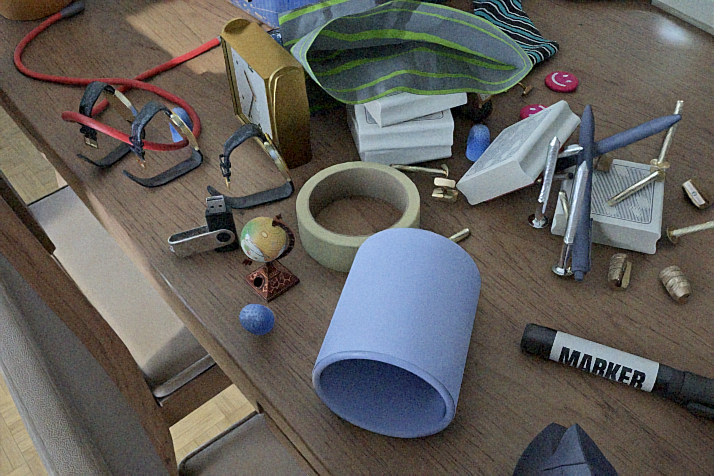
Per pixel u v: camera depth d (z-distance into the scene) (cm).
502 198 57.3
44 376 32.4
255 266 53.2
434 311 39.5
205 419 128.5
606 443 42.0
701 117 63.8
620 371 43.6
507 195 57.6
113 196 59.5
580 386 44.8
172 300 54.0
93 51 76.5
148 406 81.4
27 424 31.8
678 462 40.9
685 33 74.0
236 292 51.5
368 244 44.3
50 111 68.8
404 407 43.4
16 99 70.5
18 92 71.4
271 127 57.4
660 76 68.6
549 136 52.2
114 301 89.6
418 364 37.0
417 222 52.8
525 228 54.8
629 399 44.0
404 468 41.4
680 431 42.3
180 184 60.3
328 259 52.0
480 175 53.7
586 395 44.3
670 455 41.3
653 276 50.9
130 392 77.9
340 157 61.9
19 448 125.9
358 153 62.2
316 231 51.3
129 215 57.8
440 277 41.1
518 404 44.1
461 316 40.9
